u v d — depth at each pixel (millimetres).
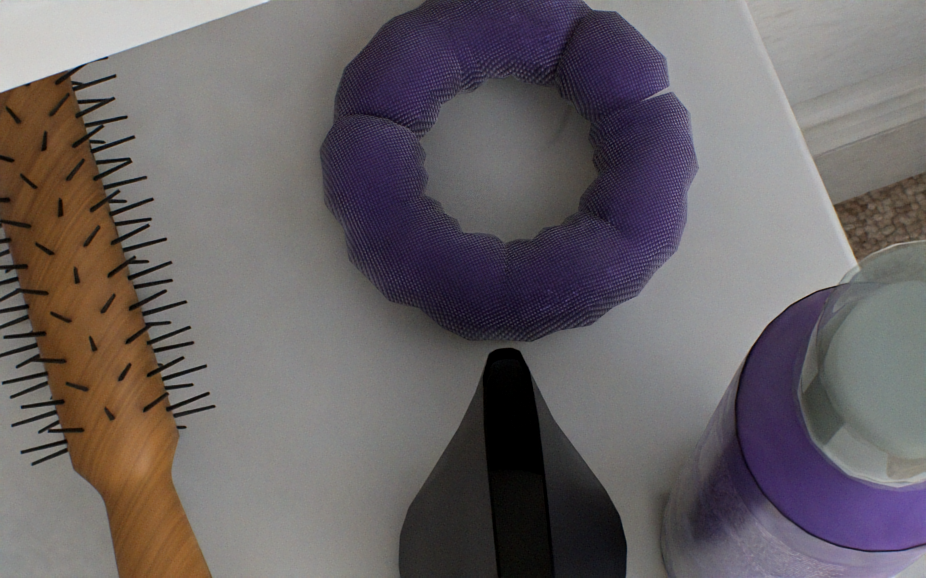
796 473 406
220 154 588
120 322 542
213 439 570
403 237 559
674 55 596
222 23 597
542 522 565
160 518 533
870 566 426
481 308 556
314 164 588
